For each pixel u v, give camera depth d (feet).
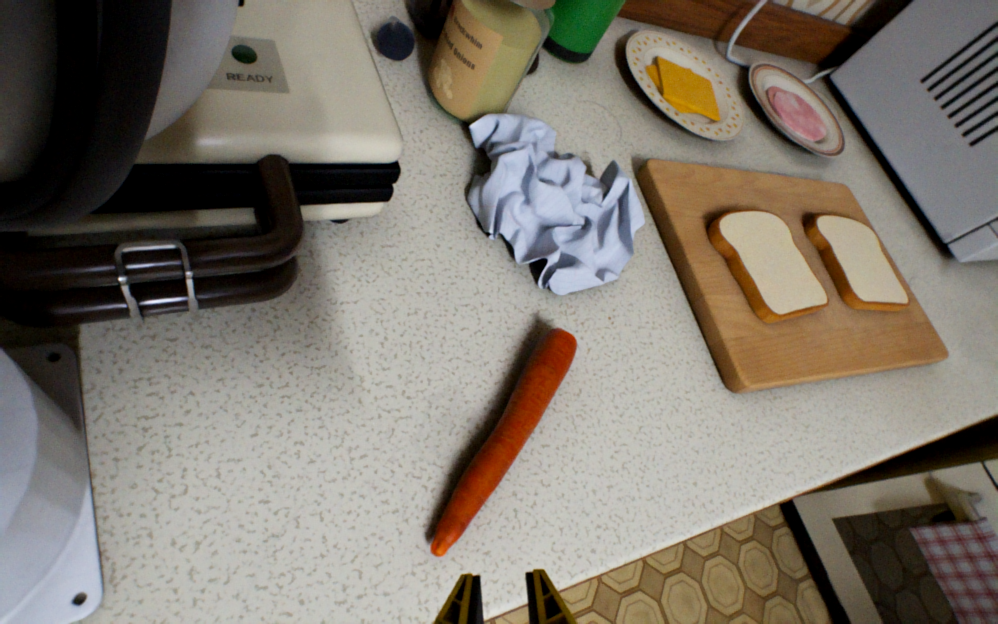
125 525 0.793
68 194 0.240
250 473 0.890
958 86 2.225
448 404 1.090
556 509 1.081
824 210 1.971
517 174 1.358
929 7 2.286
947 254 2.388
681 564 4.540
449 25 1.303
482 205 1.305
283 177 0.868
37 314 0.754
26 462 0.585
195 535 0.822
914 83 2.359
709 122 1.995
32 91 0.199
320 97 0.937
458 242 1.292
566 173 1.406
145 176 0.824
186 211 0.940
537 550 1.027
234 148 0.840
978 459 3.775
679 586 4.440
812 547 5.029
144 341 0.916
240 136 0.840
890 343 1.742
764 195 1.845
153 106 0.210
